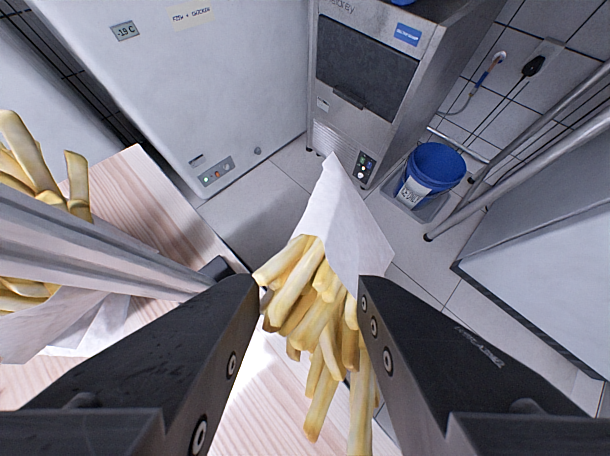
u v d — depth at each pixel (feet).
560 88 2.648
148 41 1.804
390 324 0.231
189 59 2.101
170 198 0.915
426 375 0.170
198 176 3.106
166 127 2.355
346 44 2.226
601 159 2.016
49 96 1.608
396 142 2.864
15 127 0.347
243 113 2.978
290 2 2.460
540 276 2.175
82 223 0.290
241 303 0.265
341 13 2.074
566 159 2.606
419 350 0.195
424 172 3.698
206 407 0.177
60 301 0.411
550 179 2.569
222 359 0.208
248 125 3.182
